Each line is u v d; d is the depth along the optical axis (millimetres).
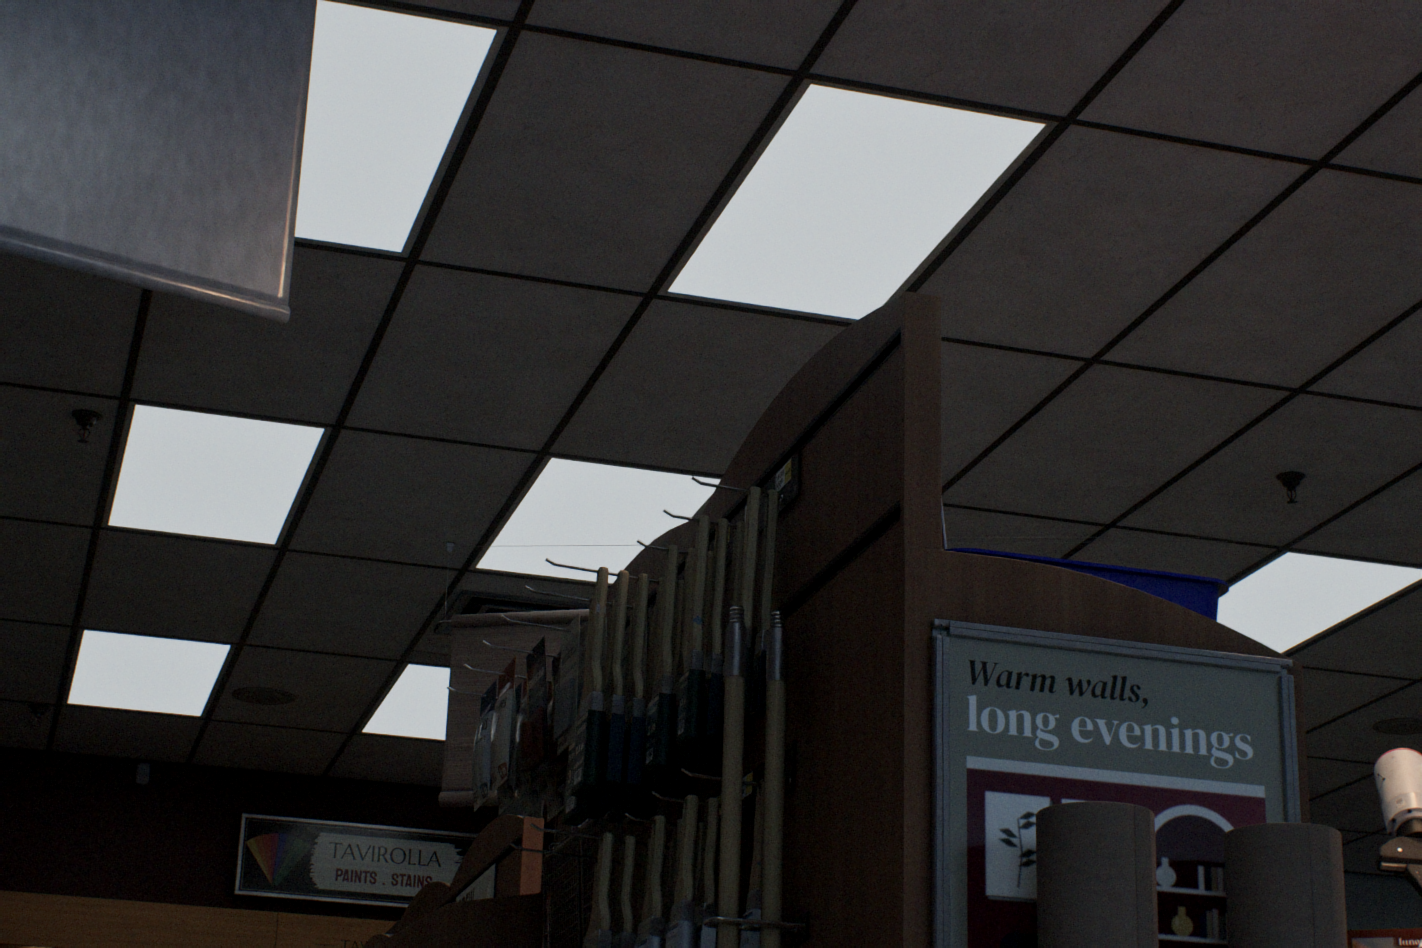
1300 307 6415
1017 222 6002
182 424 7431
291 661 9804
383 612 9153
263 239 4573
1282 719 2729
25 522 8307
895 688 2655
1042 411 7133
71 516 8239
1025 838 2604
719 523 3223
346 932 11087
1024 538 8174
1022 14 5108
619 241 6163
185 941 10878
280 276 4571
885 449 2784
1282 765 2717
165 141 4521
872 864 2655
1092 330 6588
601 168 5799
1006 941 2561
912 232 6078
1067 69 5313
